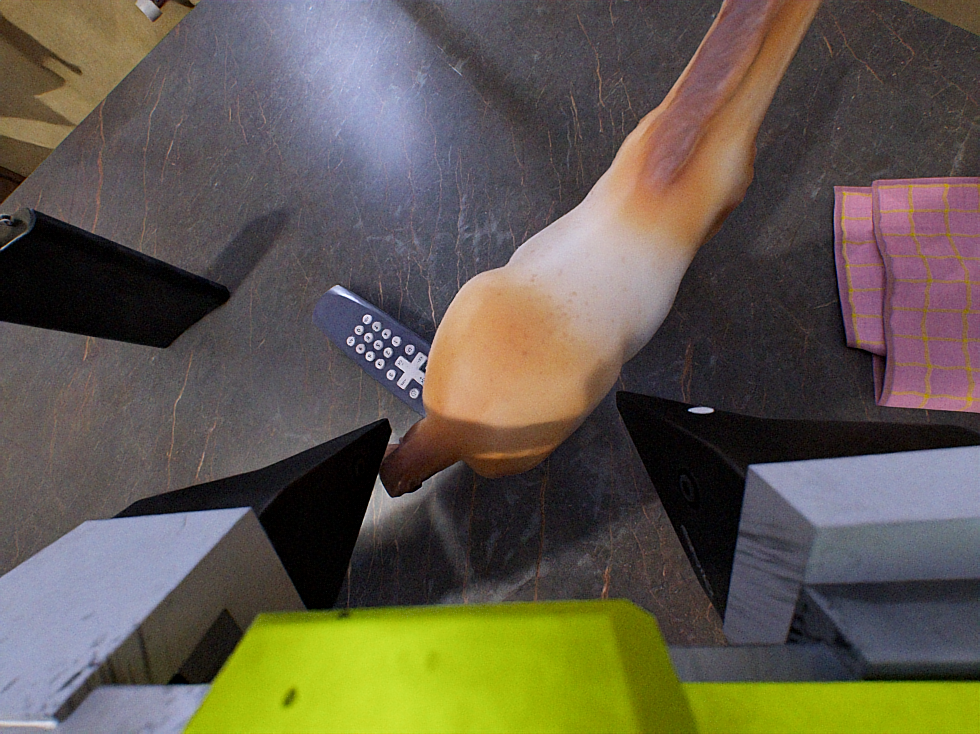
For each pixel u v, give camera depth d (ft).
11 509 1.070
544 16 0.958
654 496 0.706
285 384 0.936
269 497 0.208
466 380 0.260
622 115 0.860
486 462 0.276
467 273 0.877
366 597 0.795
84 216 1.228
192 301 0.961
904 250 0.666
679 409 0.260
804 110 0.770
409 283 0.908
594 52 0.906
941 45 0.733
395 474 0.315
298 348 0.947
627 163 0.270
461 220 0.906
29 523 1.045
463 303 0.270
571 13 0.941
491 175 0.910
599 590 0.699
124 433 1.025
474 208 0.904
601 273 0.254
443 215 0.920
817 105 0.766
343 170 1.017
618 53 0.891
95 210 1.221
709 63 0.226
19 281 0.693
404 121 1.000
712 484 0.187
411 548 0.792
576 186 0.854
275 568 0.201
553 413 0.248
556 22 0.947
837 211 0.715
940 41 0.735
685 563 0.675
